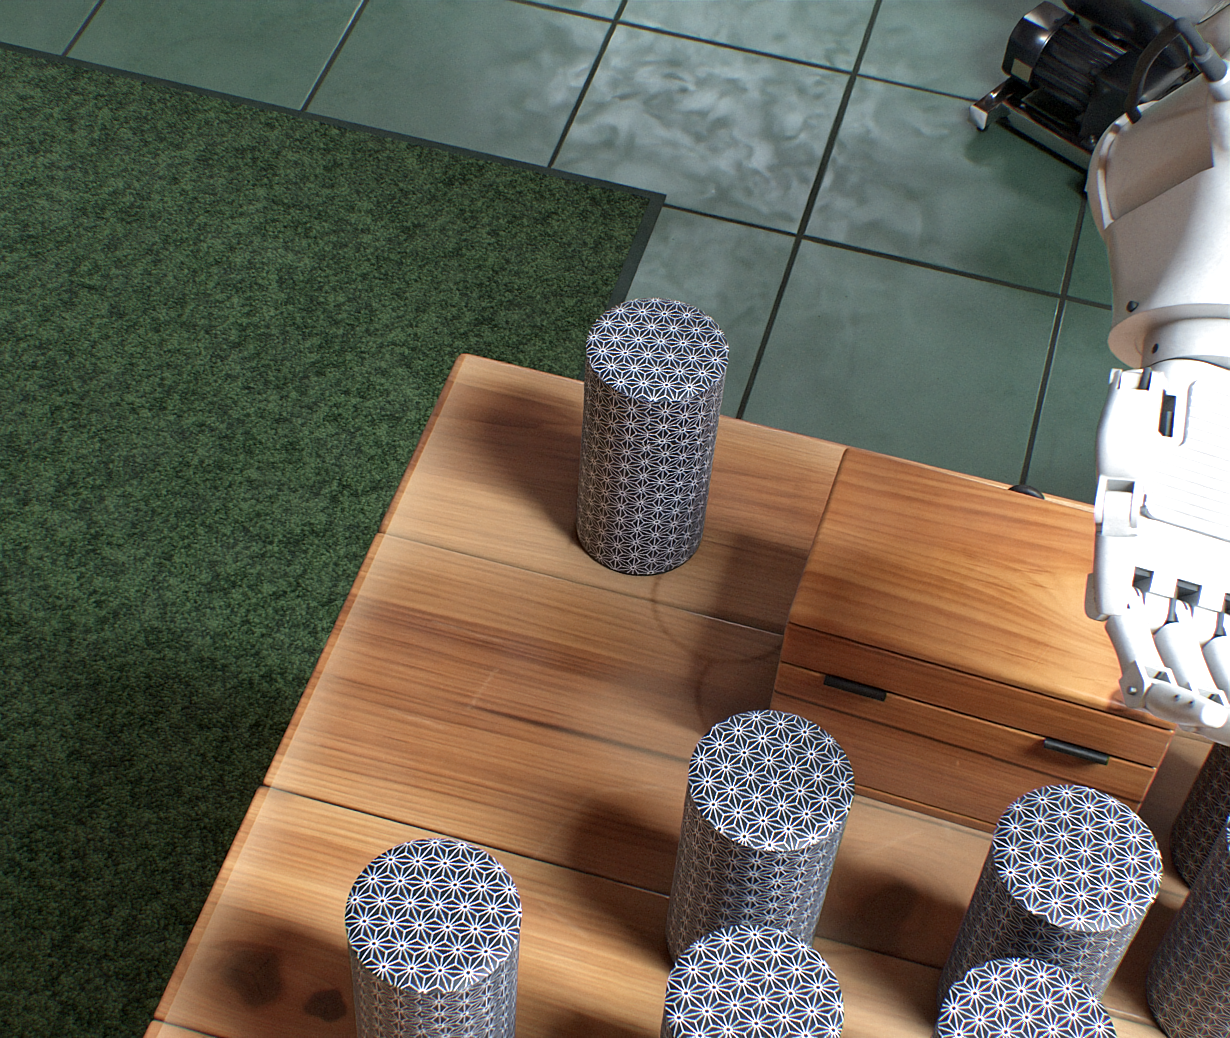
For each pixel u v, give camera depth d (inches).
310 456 91.25
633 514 42.34
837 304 98.81
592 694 42.08
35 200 99.87
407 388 93.92
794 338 97.33
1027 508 39.11
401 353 95.17
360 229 99.83
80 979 75.93
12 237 98.31
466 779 40.73
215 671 84.26
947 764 39.31
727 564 44.25
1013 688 37.05
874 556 38.23
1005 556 38.39
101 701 83.12
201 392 93.14
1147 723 36.72
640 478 41.46
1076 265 101.21
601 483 42.13
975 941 35.58
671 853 39.98
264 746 82.26
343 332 95.76
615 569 43.88
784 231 101.61
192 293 96.74
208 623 85.65
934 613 37.52
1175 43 99.34
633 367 40.05
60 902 77.74
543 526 44.61
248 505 89.44
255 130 103.62
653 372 40.00
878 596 37.69
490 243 99.72
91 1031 74.75
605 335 40.52
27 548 87.46
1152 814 41.06
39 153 101.83
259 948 38.36
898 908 39.52
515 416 46.43
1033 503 39.19
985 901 34.75
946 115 107.34
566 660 42.54
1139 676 28.39
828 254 100.80
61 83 104.96
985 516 38.94
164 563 87.37
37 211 99.43
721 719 41.88
